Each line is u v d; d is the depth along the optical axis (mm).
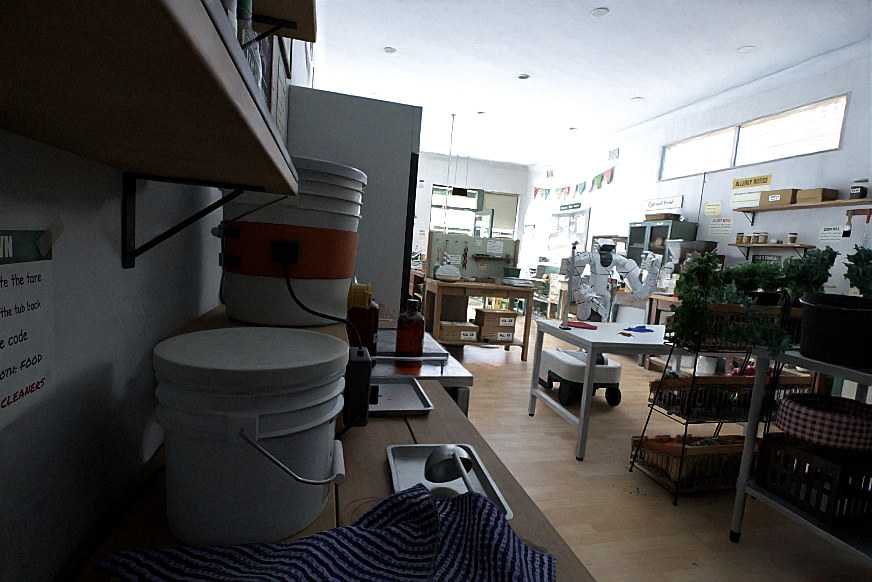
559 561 468
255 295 736
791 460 1784
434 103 5903
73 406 417
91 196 429
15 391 334
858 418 1644
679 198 5410
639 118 5839
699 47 3860
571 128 6510
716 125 4959
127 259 503
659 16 3434
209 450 426
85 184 418
